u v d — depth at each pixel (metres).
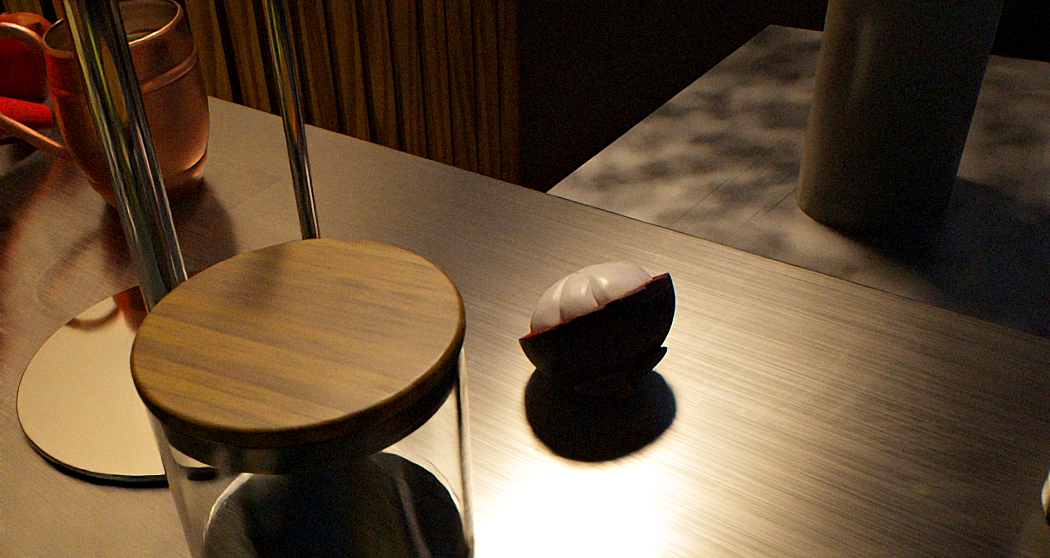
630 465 0.438
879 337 0.466
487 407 0.478
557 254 0.553
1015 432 0.415
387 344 0.352
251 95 1.509
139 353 0.373
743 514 0.409
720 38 1.545
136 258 0.488
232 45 1.454
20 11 1.243
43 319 0.595
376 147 0.670
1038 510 0.387
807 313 0.486
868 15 0.640
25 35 0.621
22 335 0.587
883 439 0.424
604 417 0.461
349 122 1.652
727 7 1.513
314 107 1.594
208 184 0.674
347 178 0.648
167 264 0.488
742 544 0.399
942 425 0.424
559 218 0.577
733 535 0.403
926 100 0.655
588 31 1.692
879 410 0.436
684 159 0.823
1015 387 0.432
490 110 1.855
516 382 0.487
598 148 1.801
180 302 0.391
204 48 1.426
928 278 0.674
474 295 0.540
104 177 0.641
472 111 1.826
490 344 0.510
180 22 0.607
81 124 0.618
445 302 0.363
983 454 0.410
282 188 0.653
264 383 0.348
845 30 0.657
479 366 0.500
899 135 0.672
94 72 0.429
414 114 1.738
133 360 0.371
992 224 0.701
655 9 1.592
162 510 0.468
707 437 0.442
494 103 1.854
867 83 0.662
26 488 0.494
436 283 0.372
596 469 0.440
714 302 0.503
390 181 0.636
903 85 0.652
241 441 0.336
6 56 0.748
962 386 0.437
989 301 0.649
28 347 0.578
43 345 0.567
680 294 0.512
